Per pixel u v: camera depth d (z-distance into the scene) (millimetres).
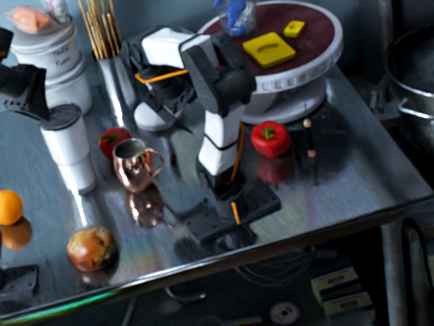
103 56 2064
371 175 1680
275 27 1942
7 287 1647
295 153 1770
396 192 1621
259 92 1789
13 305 1615
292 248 1602
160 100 1751
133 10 2259
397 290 1764
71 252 1646
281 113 1891
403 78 2129
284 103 1919
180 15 2286
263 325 2185
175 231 1681
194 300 2288
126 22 2274
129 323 2210
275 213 1655
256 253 1595
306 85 1958
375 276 2604
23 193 1914
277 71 1782
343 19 2363
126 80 2037
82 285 1615
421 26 2091
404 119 1963
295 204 1663
